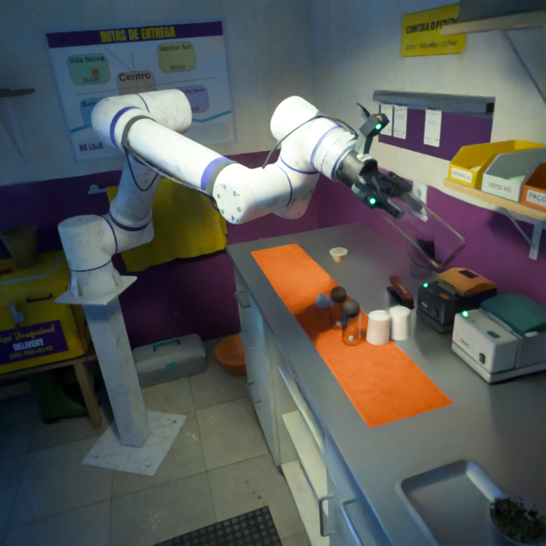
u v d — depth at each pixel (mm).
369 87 1793
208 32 2110
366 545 906
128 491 1894
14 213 2186
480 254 1345
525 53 1065
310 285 1534
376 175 876
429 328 1244
